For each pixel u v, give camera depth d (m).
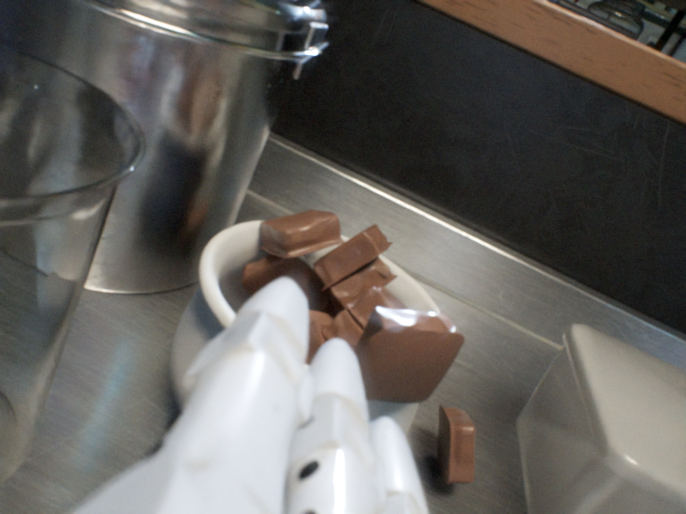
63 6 0.237
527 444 0.360
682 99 0.418
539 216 0.477
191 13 0.243
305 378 0.080
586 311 0.475
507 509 0.305
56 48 0.247
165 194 0.297
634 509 0.347
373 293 0.230
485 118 0.457
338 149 0.501
